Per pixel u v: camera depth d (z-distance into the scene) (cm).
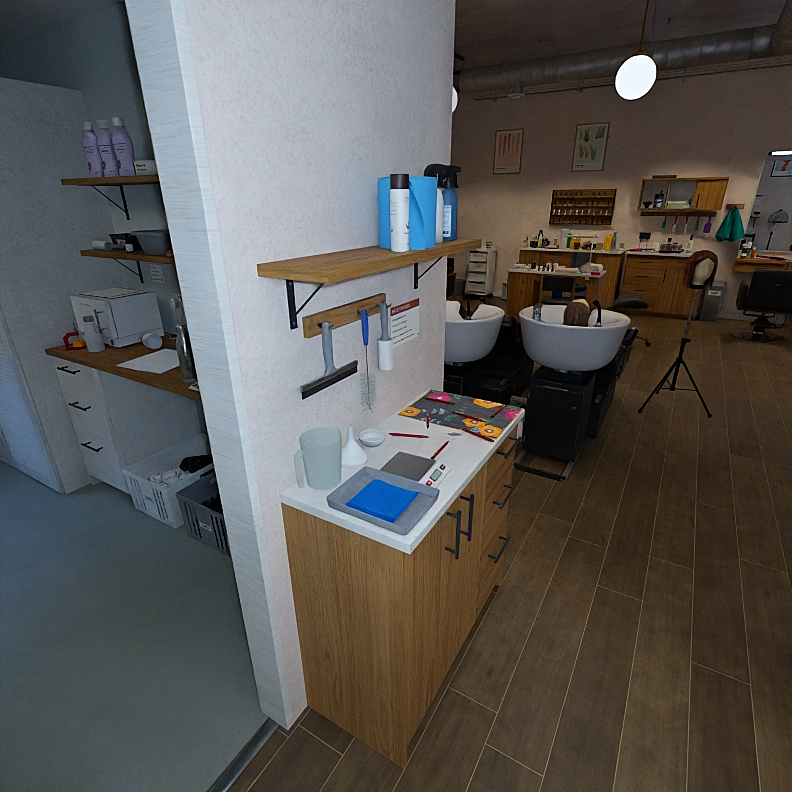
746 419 376.8
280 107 105.5
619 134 672.1
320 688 158.4
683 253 656.0
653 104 641.1
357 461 144.5
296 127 110.6
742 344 564.1
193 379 208.7
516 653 186.0
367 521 119.4
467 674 178.0
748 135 603.1
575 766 149.0
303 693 163.7
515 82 481.4
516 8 422.3
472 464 145.2
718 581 219.6
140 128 241.5
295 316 121.5
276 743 156.1
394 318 165.6
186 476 271.2
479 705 167.1
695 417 381.0
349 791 143.3
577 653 185.8
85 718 164.1
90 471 292.1
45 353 264.3
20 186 239.8
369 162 136.7
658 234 689.8
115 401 257.4
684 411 391.7
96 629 198.1
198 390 201.5
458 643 174.7
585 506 273.4
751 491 285.7
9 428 295.2
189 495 249.5
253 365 113.8
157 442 284.4
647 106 645.1
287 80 105.7
